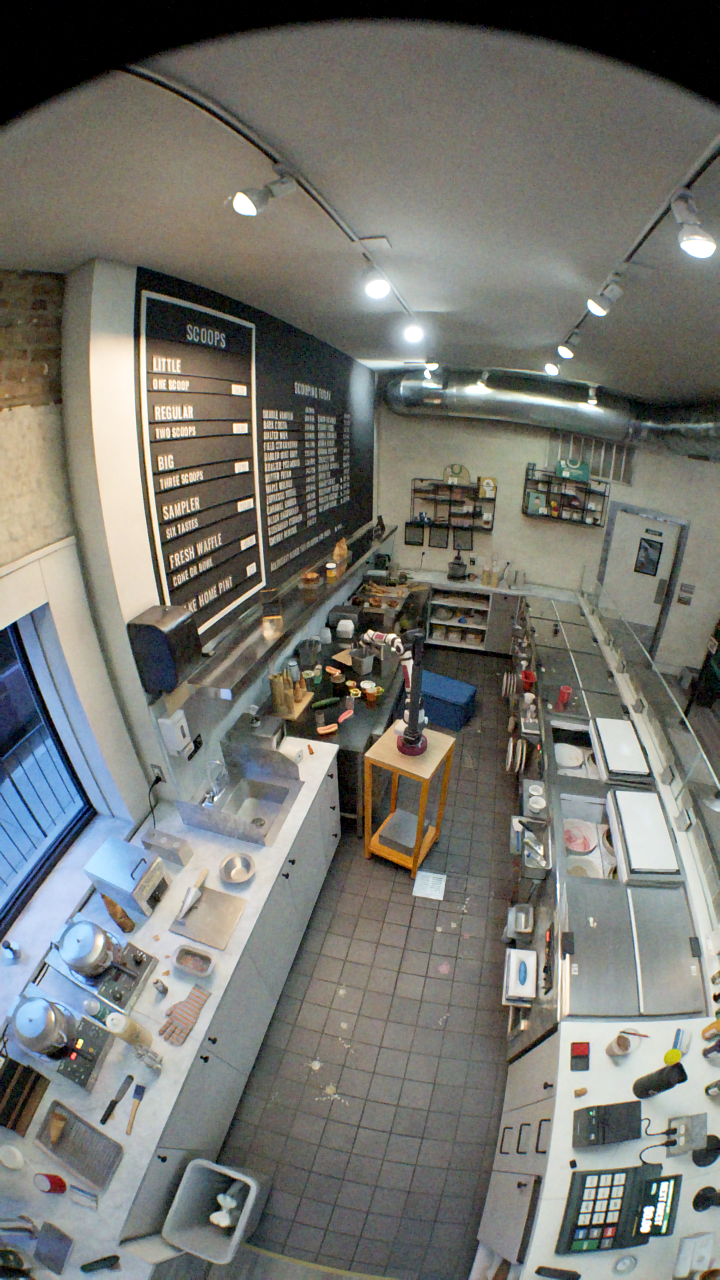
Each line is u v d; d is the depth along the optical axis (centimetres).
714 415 202.3
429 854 301.0
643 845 185.7
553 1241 55.9
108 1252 39.3
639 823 197.4
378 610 412.6
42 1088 85.0
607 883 178.8
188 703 202.6
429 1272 81.5
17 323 64.1
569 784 234.0
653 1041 111.9
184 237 71.9
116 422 115.3
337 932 249.9
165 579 168.8
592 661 353.1
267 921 178.4
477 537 501.7
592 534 462.3
